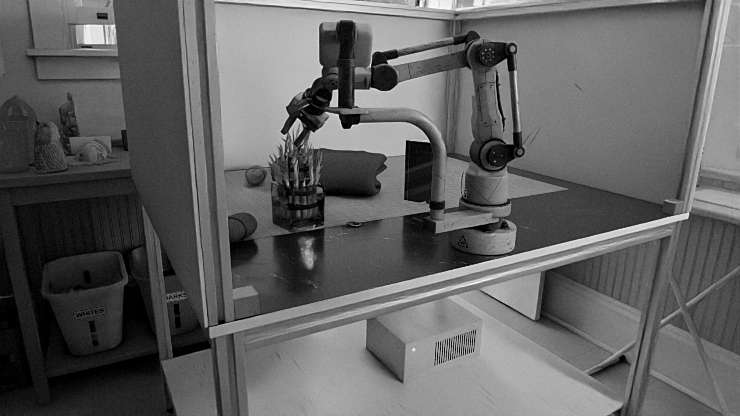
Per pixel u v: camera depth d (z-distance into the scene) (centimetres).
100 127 221.5
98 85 216.9
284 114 184.1
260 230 115.3
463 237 104.2
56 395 192.1
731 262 183.1
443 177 94.0
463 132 218.5
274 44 175.6
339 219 124.8
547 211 136.1
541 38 175.6
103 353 199.1
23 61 200.7
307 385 166.6
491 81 98.2
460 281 99.1
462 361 181.0
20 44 198.7
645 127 146.9
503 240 102.9
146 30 87.4
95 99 217.7
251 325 76.4
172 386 163.9
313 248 105.1
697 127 130.3
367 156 149.9
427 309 187.9
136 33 101.5
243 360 78.4
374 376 172.3
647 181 148.5
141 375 206.8
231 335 77.3
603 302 233.7
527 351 189.3
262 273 92.0
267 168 183.0
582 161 167.6
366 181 139.7
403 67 97.4
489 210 102.0
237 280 88.8
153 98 89.8
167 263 240.1
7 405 185.1
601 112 159.0
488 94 98.8
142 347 204.3
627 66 149.2
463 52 98.2
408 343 164.7
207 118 66.1
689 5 131.4
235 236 103.3
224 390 78.0
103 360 194.4
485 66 96.3
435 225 95.1
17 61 199.6
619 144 155.0
